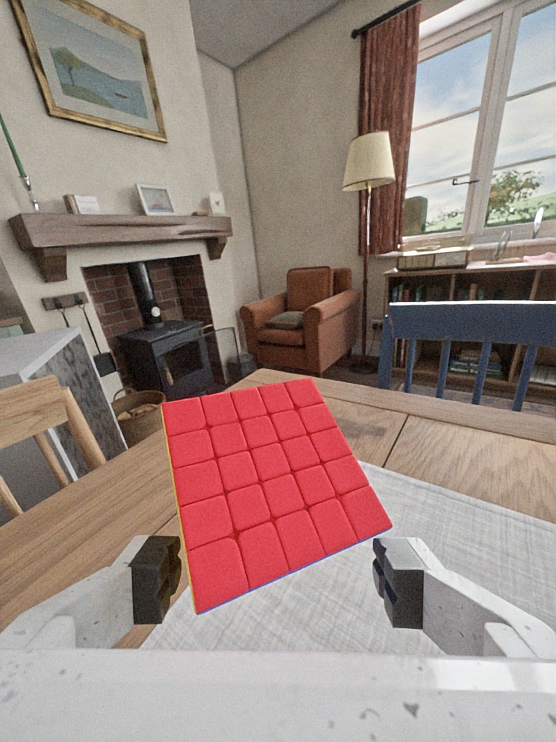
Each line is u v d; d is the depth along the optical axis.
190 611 0.240
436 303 0.589
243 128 2.588
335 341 2.281
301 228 2.636
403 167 1.997
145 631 0.232
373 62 1.865
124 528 0.326
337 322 2.252
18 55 1.187
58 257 1.301
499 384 1.858
